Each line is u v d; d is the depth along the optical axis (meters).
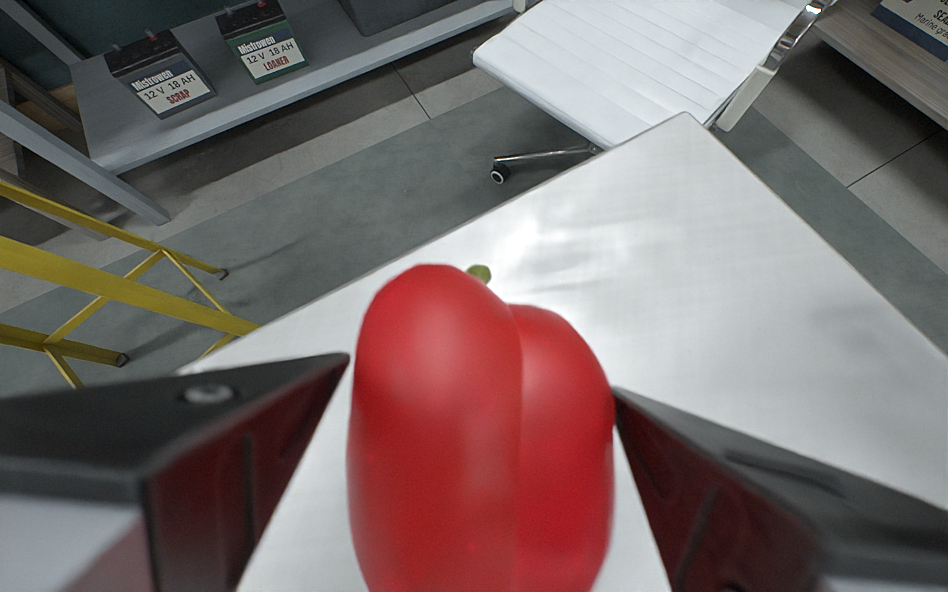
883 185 1.177
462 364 0.073
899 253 1.090
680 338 0.147
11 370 1.024
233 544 0.051
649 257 0.161
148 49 0.961
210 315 0.756
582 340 0.089
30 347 0.797
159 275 1.121
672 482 0.065
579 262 0.161
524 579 0.070
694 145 0.182
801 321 0.149
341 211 1.189
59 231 1.186
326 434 0.137
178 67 1.003
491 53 0.732
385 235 1.153
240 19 1.001
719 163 0.178
